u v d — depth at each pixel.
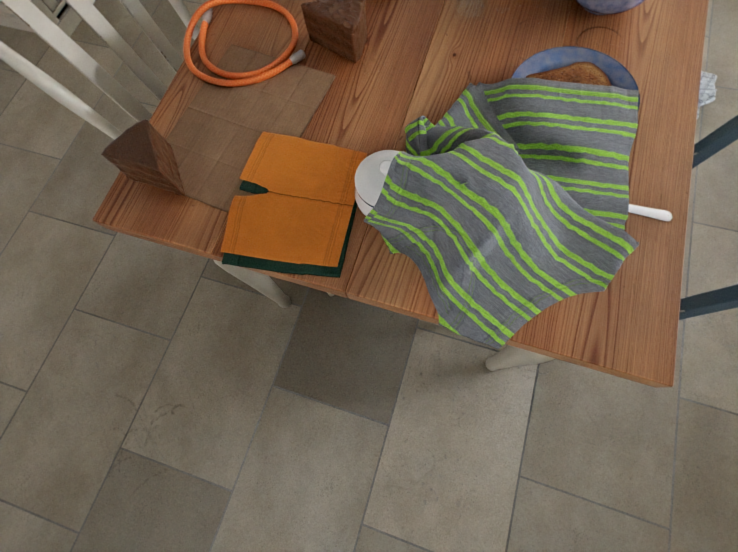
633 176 0.556
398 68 0.652
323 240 0.555
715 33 1.551
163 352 1.313
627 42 0.631
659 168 0.557
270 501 1.144
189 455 1.202
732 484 1.072
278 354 1.280
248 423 1.218
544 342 0.493
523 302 0.508
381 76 0.649
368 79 0.650
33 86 1.747
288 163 0.598
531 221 0.487
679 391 1.156
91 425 1.255
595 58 0.603
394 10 0.694
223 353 1.296
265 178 0.590
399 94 0.635
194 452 1.204
